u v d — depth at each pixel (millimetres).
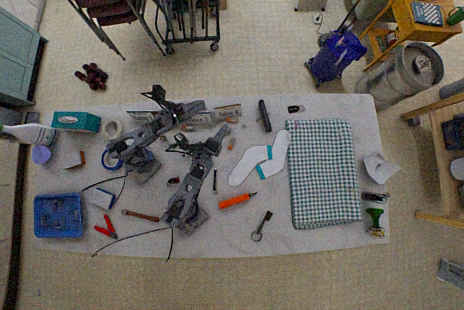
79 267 1321
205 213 665
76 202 683
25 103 1487
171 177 699
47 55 1618
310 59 1483
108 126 726
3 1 1363
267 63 1560
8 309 1233
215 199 685
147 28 1244
